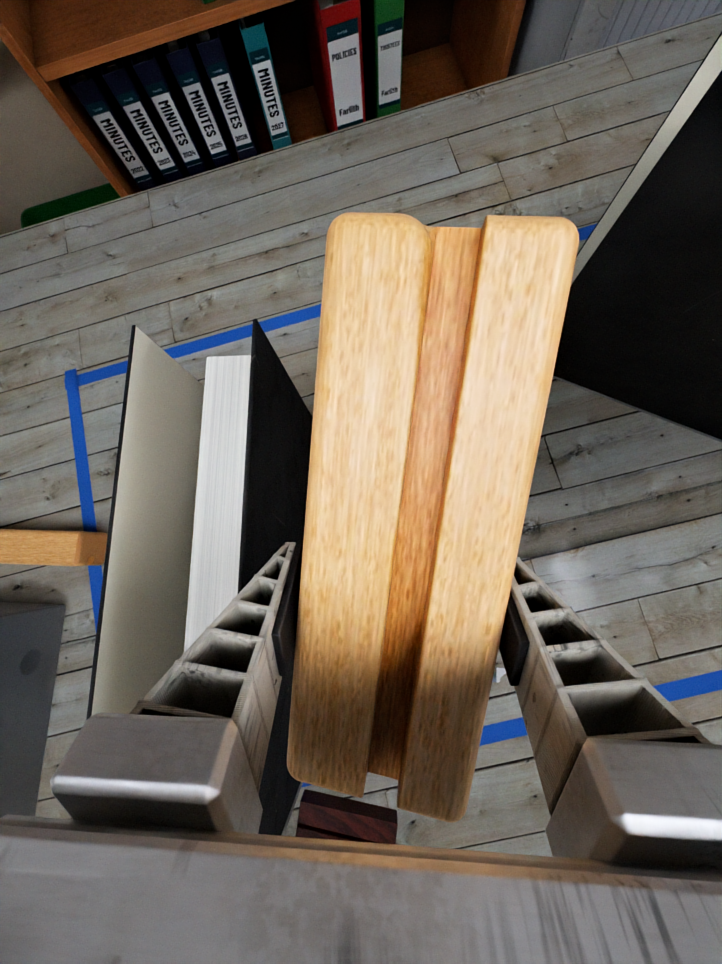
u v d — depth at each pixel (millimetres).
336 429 90
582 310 375
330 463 92
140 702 75
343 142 594
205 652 90
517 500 86
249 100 1092
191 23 686
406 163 576
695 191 246
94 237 609
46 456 549
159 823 64
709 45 560
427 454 98
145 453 246
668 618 435
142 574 241
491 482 86
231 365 251
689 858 56
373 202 570
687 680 423
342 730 105
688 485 458
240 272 571
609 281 333
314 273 559
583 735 67
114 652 216
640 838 54
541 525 466
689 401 423
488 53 902
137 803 61
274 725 256
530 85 579
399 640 109
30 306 598
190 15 678
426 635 96
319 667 103
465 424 85
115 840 53
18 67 942
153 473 254
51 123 1061
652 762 60
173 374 279
